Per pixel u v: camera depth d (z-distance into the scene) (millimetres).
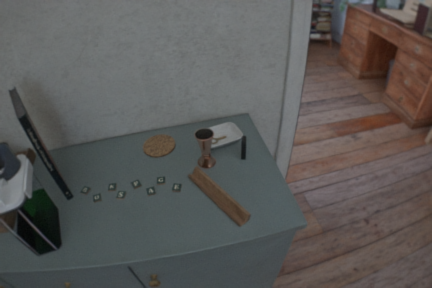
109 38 624
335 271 1153
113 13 585
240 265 641
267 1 636
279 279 1166
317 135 1947
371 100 2275
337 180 1598
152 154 730
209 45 693
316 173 1662
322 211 1437
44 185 670
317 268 1181
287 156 1036
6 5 496
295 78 794
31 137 489
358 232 1298
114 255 509
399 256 1140
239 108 850
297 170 1698
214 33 673
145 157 732
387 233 1259
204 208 590
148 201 615
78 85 687
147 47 663
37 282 544
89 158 744
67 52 620
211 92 791
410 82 1838
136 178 673
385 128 1948
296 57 745
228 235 533
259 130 928
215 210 584
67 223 573
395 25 1834
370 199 1453
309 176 1649
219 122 829
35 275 517
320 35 3232
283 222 544
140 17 607
